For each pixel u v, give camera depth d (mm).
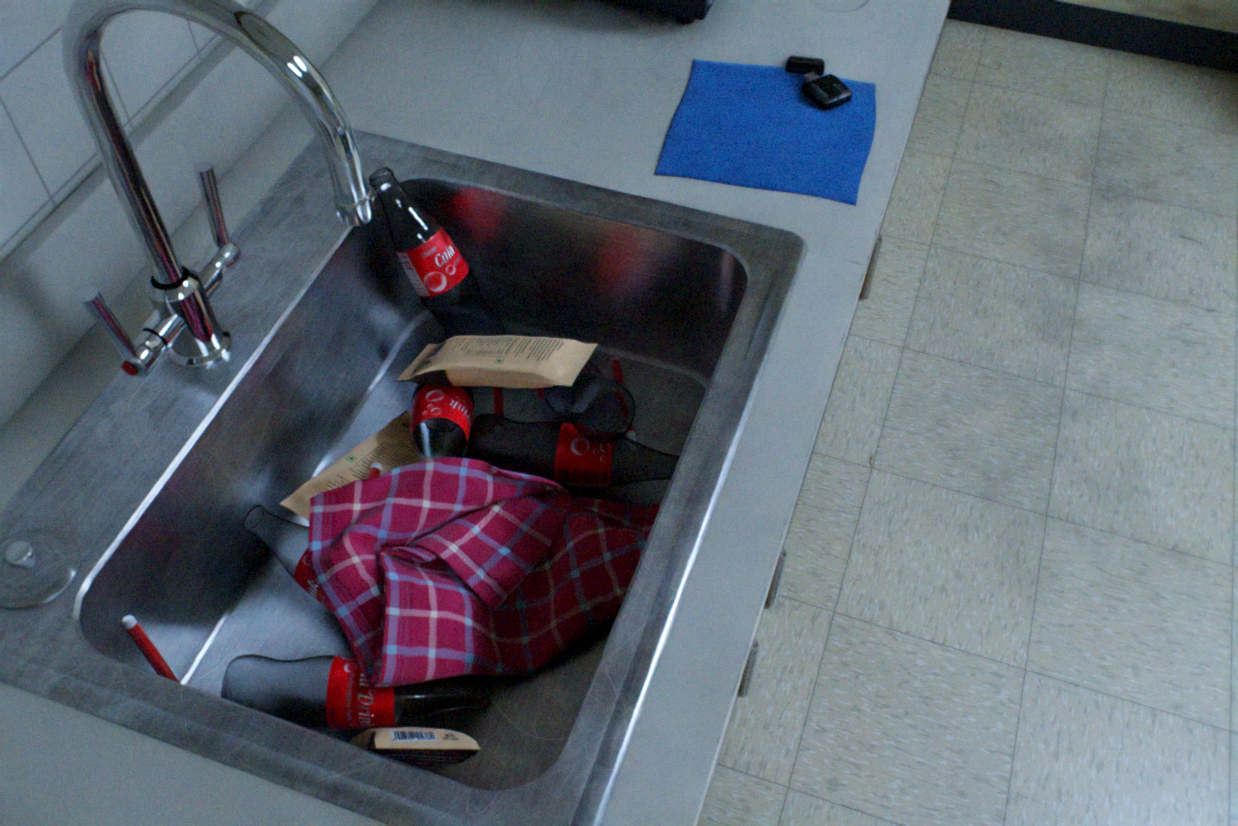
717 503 866
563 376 1014
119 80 958
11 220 885
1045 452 2034
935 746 1690
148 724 749
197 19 664
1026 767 1671
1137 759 1679
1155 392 2123
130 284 1011
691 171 1110
